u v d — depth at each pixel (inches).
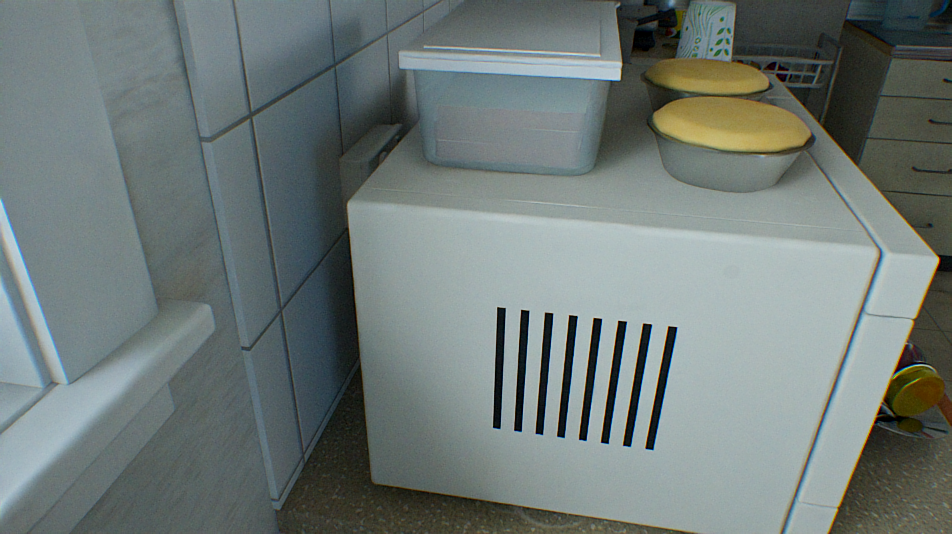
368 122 26.20
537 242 16.45
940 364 87.29
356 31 23.91
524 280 17.04
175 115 14.48
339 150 23.45
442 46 17.43
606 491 20.10
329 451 23.82
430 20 34.05
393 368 19.25
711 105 18.60
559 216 16.28
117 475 13.11
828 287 15.66
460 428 19.91
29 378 11.54
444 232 16.78
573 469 19.90
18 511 9.58
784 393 17.29
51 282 11.03
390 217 16.85
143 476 14.65
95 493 12.53
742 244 15.53
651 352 17.41
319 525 21.51
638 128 22.56
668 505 19.92
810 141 17.54
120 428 11.61
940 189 100.21
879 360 16.35
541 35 19.00
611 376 17.99
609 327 17.27
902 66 93.13
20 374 11.53
